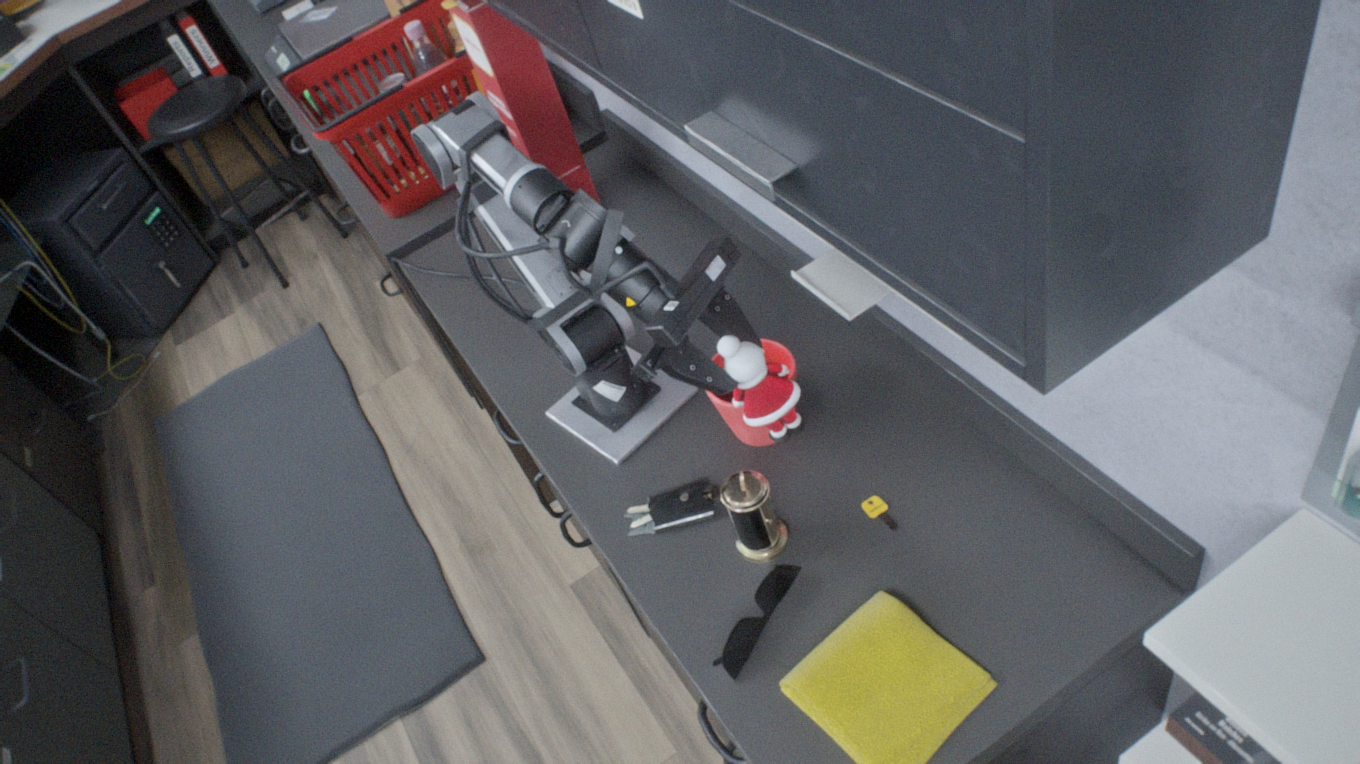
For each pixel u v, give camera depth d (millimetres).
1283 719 648
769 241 1360
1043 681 906
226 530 2642
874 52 554
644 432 1241
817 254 1284
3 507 2216
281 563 2507
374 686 2172
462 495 2504
